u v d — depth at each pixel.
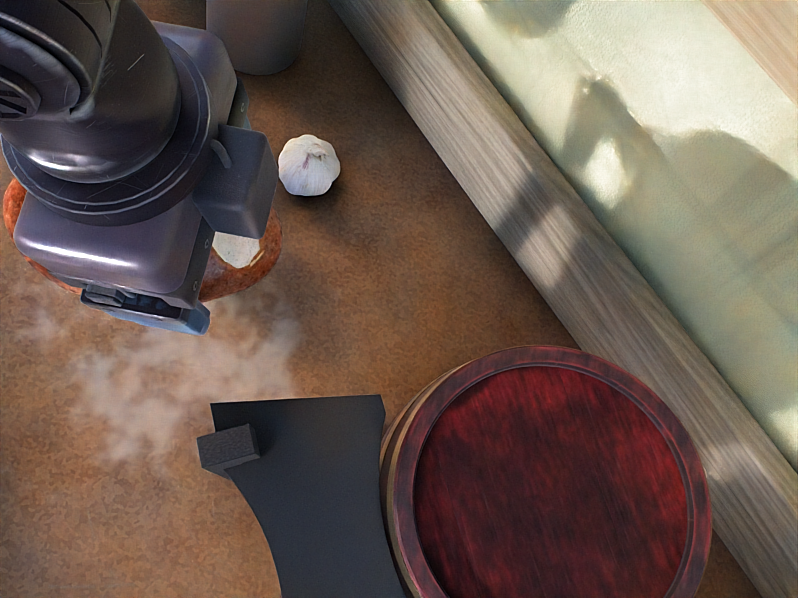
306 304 0.567
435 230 0.624
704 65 0.439
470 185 0.635
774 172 0.431
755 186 0.445
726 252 0.484
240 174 0.263
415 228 0.620
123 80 0.204
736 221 0.467
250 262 0.354
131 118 0.209
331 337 0.560
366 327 0.570
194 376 0.524
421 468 0.318
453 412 0.326
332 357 0.553
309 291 0.572
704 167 0.470
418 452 0.315
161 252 0.247
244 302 0.556
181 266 0.265
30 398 0.493
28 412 0.489
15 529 0.458
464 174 0.635
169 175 0.238
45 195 0.236
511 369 0.333
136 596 0.457
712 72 0.437
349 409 0.337
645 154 0.505
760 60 0.383
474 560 0.307
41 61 0.165
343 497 0.324
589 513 0.315
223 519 0.488
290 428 0.333
